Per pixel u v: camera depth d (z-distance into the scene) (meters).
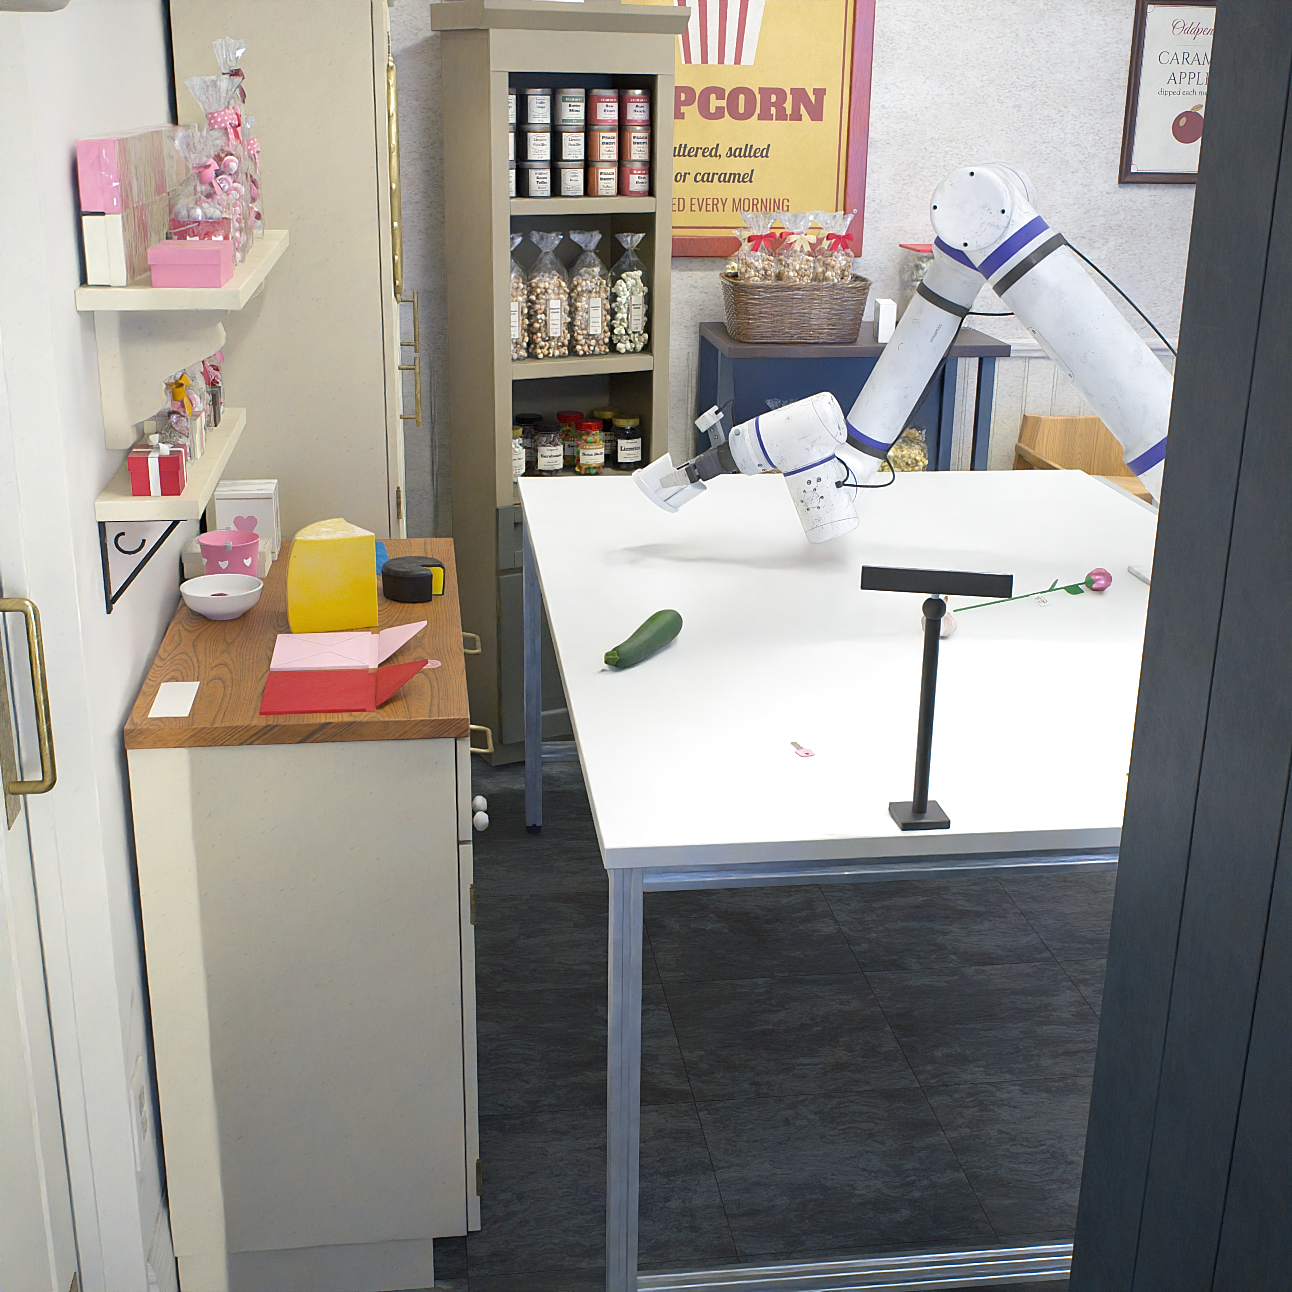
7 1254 1.847
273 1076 2.292
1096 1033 3.129
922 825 1.965
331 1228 2.382
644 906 3.587
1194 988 1.334
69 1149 2.127
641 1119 2.848
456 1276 2.466
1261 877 1.221
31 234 1.782
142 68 2.492
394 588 2.612
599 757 2.166
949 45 4.297
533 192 3.902
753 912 3.568
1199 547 1.304
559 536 3.218
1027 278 2.698
